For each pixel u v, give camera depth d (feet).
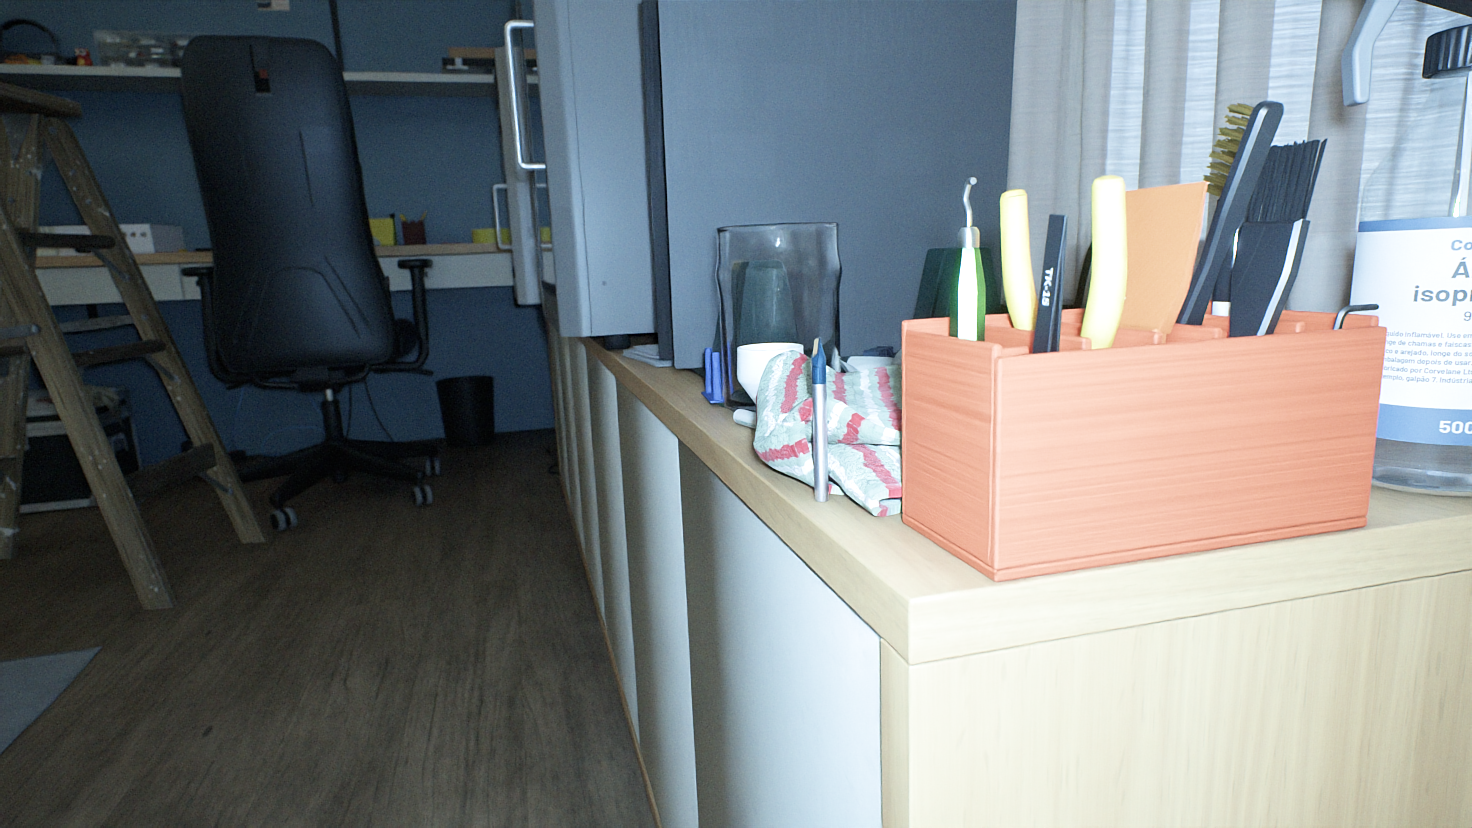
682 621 2.514
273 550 7.238
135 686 4.949
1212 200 2.340
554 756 4.056
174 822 3.708
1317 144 1.044
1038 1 3.080
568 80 3.399
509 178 6.849
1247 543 1.089
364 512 8.245
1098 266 0.966
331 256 7.710
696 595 2.265
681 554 2.431
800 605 1.396
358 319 7.911
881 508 1.252
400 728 4.363
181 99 10.196
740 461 1.643
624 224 3.558
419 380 11.453
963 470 1.045
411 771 3.990
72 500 8.759
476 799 3.760
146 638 5.595
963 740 1.016
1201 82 2.500
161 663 5.225
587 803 3.697
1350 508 1.124
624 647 4.222
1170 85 2.483
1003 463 0.972
